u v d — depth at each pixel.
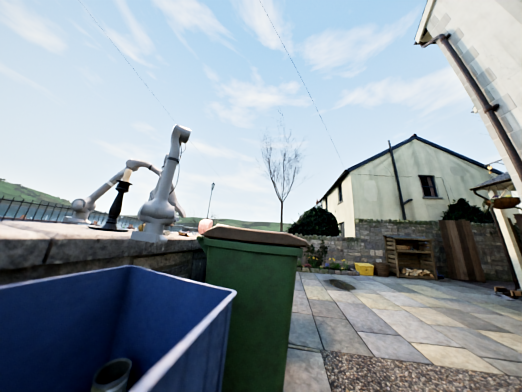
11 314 0.208
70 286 0.288
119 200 0.616
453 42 1.975
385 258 4.292
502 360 0.977
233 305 0.620
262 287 0.626
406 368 0.947
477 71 1.709
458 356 1.035
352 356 1.074
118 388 0.271
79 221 0.671
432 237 4.177
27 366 0.219
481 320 1.564
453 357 1.027
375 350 1.132
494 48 1.515
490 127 1.608
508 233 2.579
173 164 0.555
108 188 0.785
